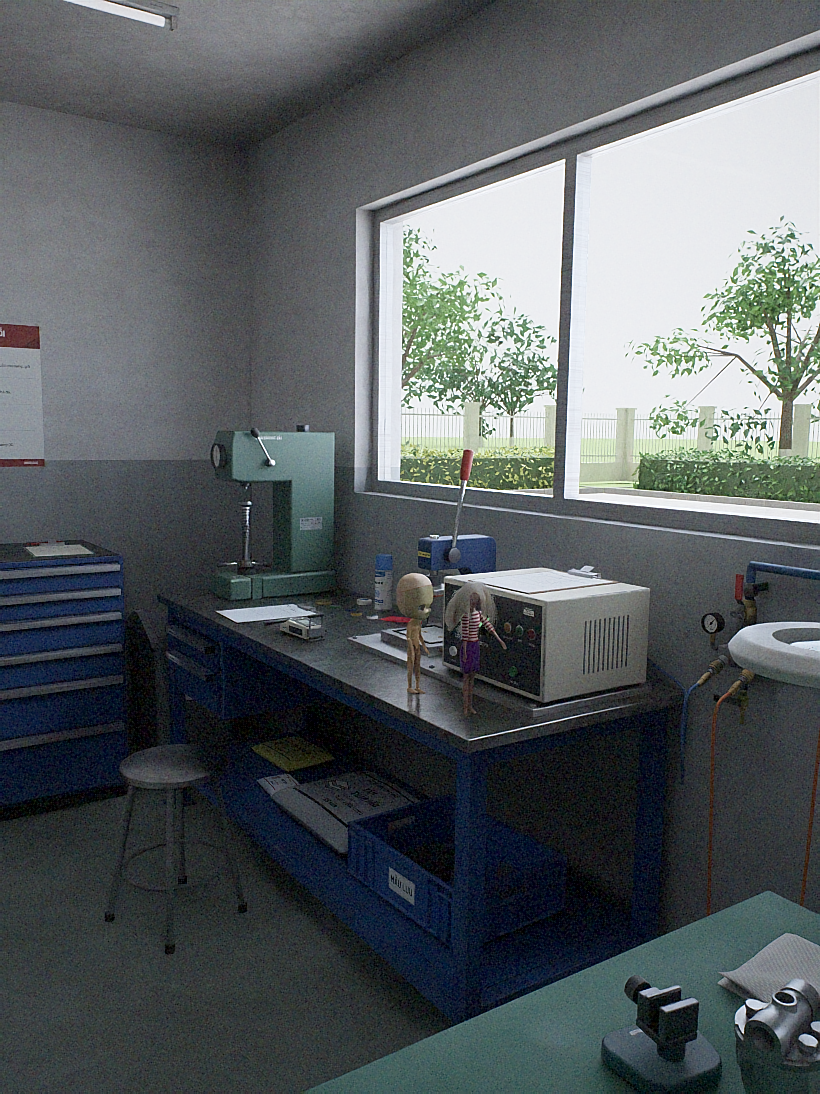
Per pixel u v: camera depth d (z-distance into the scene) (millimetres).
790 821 2114
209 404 4338
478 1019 1016
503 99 2789
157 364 4179
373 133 3401
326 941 2690
